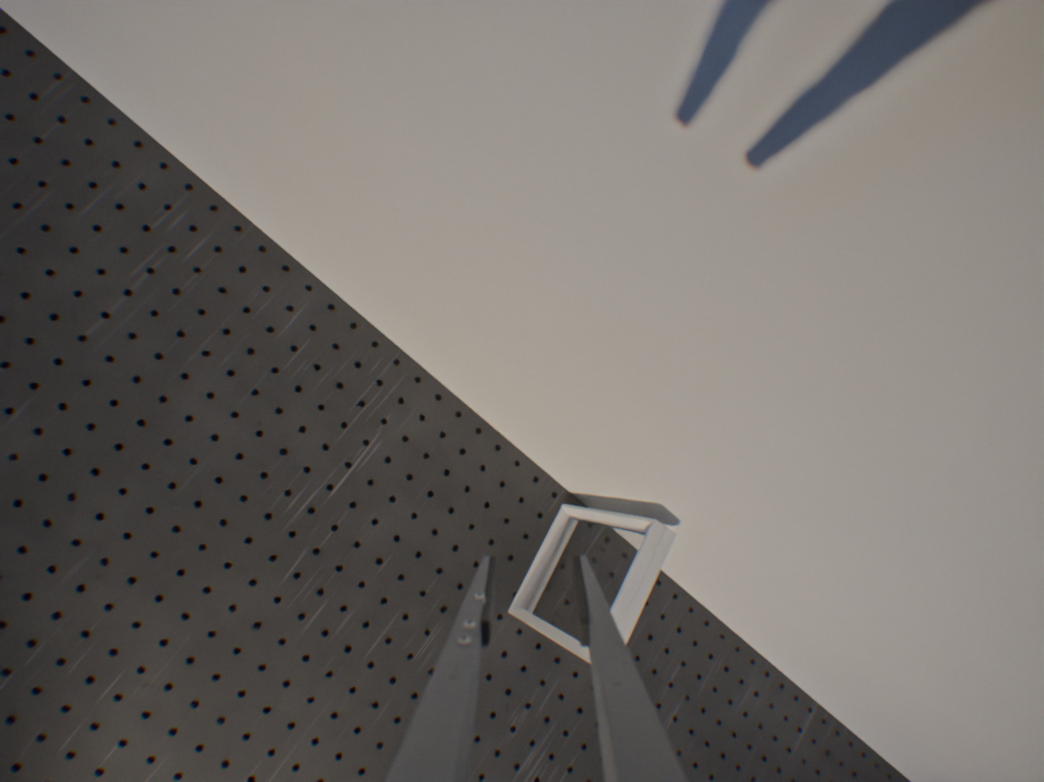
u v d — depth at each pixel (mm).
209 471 566
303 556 588
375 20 259
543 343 415
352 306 615
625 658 133
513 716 646
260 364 586
